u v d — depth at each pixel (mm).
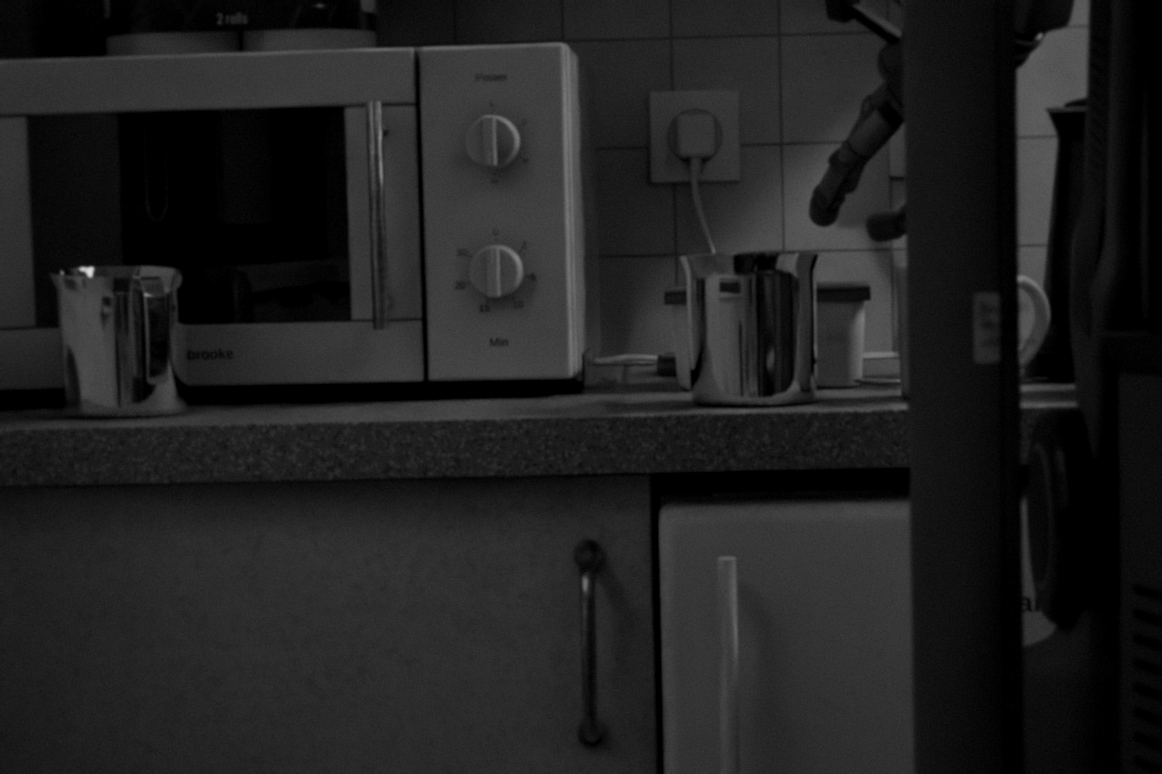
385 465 1663
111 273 1822
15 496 1715
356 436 1662
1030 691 1290
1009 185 1116
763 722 1666
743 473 1835
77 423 1710
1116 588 1260
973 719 1125
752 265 1681
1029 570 1651
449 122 1833
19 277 1866
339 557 1709
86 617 1720
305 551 1710
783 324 1691
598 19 2242
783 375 1694
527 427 1657
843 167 1589
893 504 1658
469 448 1660
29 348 1870
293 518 1709
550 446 1658
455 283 1841
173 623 1717
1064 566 1254
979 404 1115
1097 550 1249
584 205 2004
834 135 2242
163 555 1714
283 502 1708
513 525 1703
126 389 1736
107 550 1715
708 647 1664
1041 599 1308
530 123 1829
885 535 1653
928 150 1113
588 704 1667
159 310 1704
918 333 1126
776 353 1691
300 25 1996
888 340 2254
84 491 1713
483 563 1706
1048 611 1289
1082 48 2227
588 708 1667
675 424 1653
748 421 1651
